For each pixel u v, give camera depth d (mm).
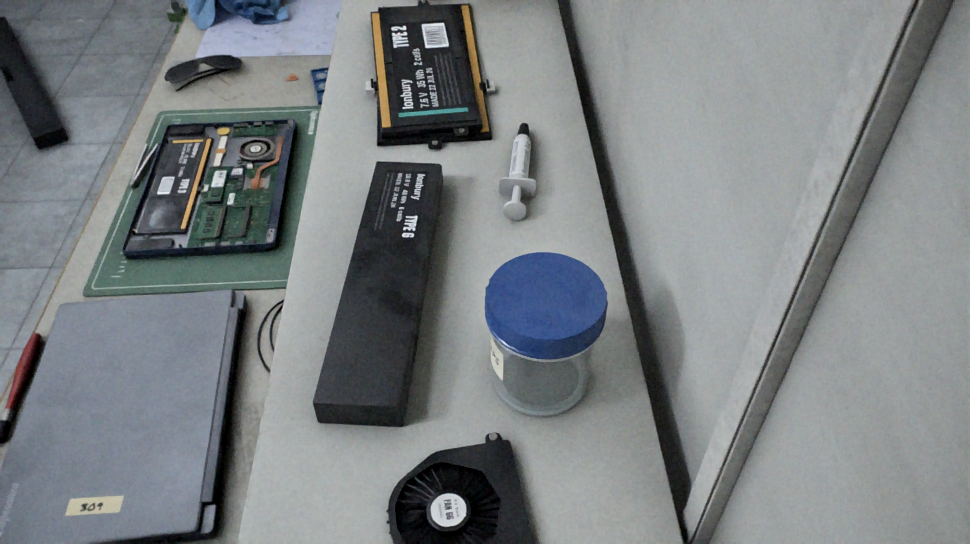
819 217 227
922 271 193
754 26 297
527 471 394
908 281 200
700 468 351
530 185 539
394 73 641
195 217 1203
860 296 224
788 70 268
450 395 427
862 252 222
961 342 179
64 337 1017
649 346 484
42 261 2232
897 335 206
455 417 417
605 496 385
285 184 1268
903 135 200
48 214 2377
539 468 396
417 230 494
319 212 535
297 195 1260
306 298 478
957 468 182
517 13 740
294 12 1702
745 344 318
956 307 180
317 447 404
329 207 539
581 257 505
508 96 639
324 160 577
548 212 536
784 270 253
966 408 178
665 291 442
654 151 457
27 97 2735
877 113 199
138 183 1280
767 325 268
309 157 1331
